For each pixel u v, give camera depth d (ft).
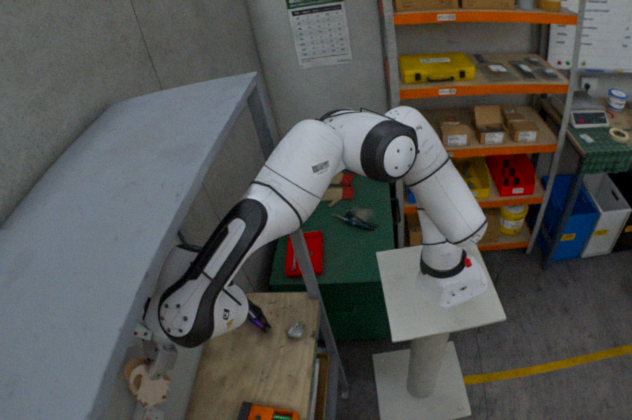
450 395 5.171
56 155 1.921
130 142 1.782
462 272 3.153
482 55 5.693
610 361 4.721
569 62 5.453
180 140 1.664
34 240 1.266
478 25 5.503
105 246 1.152
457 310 3.211
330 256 5.309
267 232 1.733
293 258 5.357
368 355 6.094
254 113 2.345
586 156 4.650
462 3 4.139
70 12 1.926
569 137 5.084
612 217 5.763
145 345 2.090
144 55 2.899
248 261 5.207
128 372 1.930
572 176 6.663
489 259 7.163
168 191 1.341
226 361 3.312
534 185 5.945
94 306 0.943
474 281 3.214
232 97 1.958
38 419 0.653
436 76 4.970
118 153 1.711
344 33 5.896
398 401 5.292
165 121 1.893
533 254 6.990
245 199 1.750
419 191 2.447
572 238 6.232
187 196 1.320
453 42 5.788
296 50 6.177
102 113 2.317
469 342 5.872
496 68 4.955
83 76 2.145
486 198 6.260
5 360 0.800
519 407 4.696
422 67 4.987
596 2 4.600
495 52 5.785
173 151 1.590
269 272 6.114
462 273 3.153
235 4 5.146
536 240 7.249
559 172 7.339
